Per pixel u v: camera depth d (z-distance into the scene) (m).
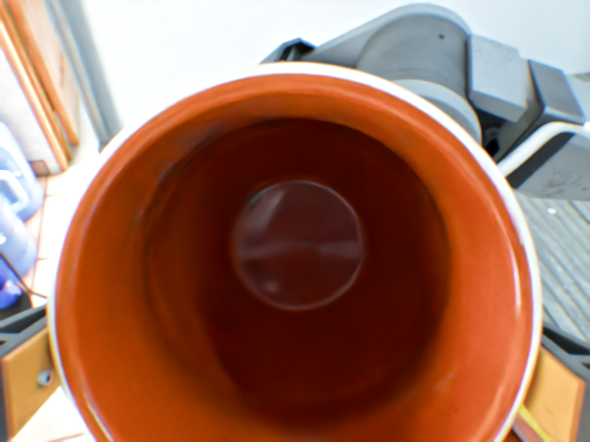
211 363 0.150
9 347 0.075
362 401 0.131
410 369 0.126
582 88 0.208
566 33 0.857
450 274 0.122
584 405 0.071
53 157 1.972
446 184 0.092
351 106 0.083
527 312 0.079
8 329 0.085
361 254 0.187
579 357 0.078
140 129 0.079
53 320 0.081
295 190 0.187
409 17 0.219
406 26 0.214
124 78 0.700
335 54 0.245
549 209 0.689
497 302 0.087
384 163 0.156
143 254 0.123
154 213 0.124
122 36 0.654
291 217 0.187
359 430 0.111
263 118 0.102
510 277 0.080
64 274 0.081
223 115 0.088
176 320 0.150
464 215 0.093
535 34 0.840
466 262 0.102
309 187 0.186
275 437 0.114
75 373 0.082
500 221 0.079
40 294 1.534
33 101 1.772
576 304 0.582
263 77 0.078
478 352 0.092
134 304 0.111
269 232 0.188
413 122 0.078
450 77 0.188
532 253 0.079
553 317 0.569
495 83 0.190
